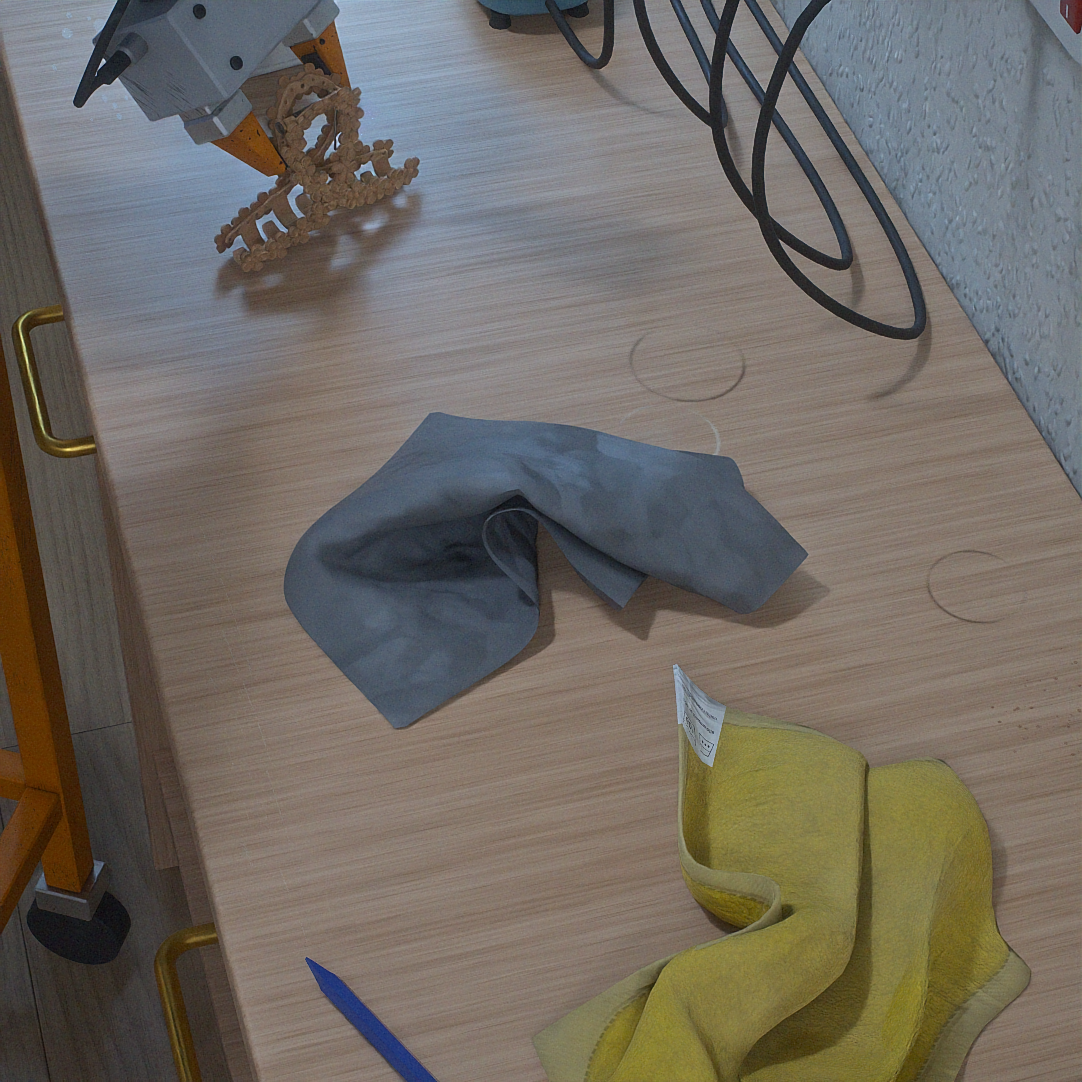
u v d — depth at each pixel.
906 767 0.918
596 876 0.912
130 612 1.639
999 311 1.139
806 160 1.203
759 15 1.288
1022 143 1.082
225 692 0.969
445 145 1.214
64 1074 1.720
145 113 1.106
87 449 1.195
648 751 0.954
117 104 1.230
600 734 0.959
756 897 0.878
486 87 1.247
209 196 1.182
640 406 1.088
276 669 0.978
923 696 0.976
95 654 1.986
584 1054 0.853
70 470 2.129
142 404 1.081
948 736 0.962
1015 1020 0.874
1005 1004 0.876
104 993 1.766
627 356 1.110
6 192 2.389
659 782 0.943
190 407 1.081
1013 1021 0.873
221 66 1.068
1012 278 1.118
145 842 1.859
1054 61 1.037
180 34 1.055
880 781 0.912
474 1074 0.853
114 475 1.051
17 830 1.612
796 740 0.932
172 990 0.981
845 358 1.112
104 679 1.968
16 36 1.268
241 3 1.078
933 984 0.879
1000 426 1.084
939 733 0.963
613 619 1.000
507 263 1.153
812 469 1.063
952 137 1.153
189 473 1.053
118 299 1.129
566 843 0.922
